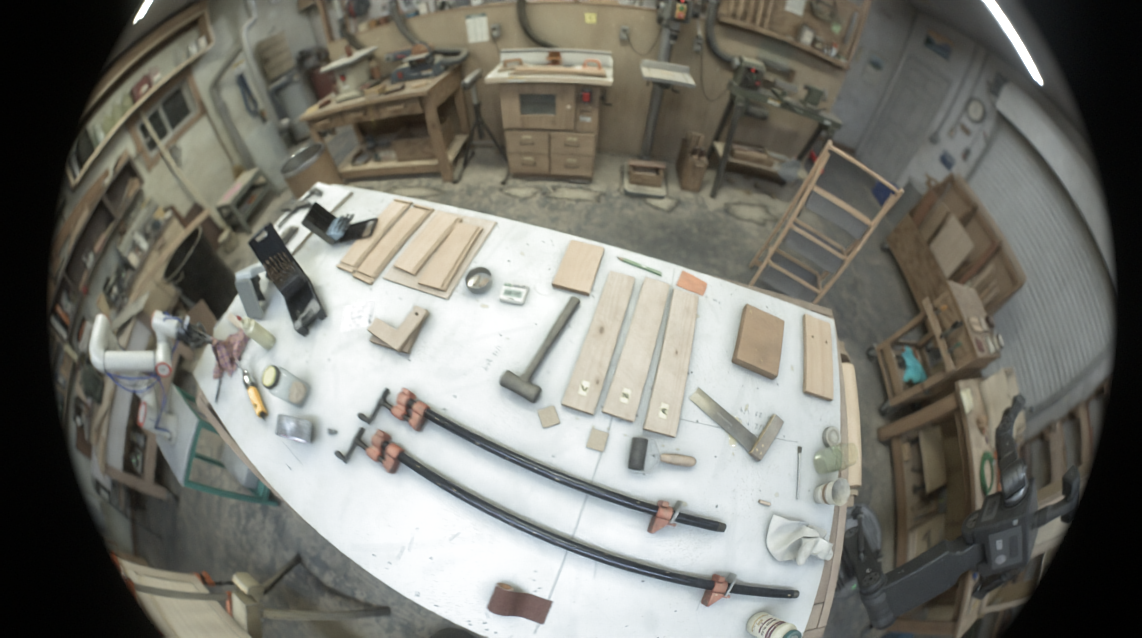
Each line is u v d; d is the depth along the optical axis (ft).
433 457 2.305
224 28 3.262
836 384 2.759
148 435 2.054
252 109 6.782
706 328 3.092
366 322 2.945
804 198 4.433
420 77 6.128
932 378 3.531
